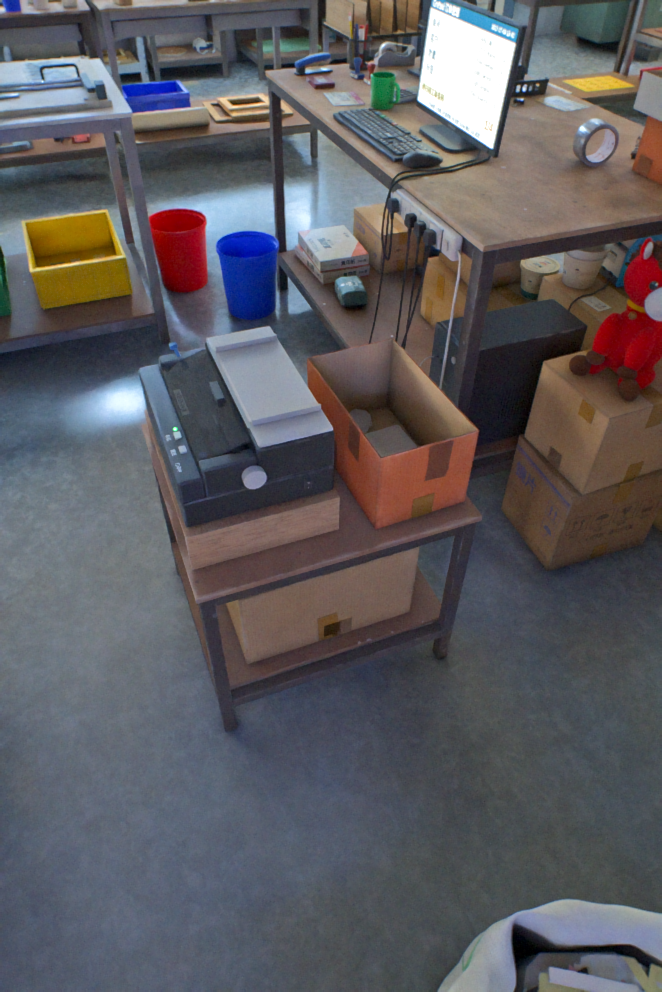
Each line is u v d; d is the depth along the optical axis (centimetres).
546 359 195.7
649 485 186.6
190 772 156.6
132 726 164.4
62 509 216.1
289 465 125.0
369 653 164.4
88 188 405.0
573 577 197.8
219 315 301.7
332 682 173.2
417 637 167.7
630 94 493.3
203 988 127.6
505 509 214.2
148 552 203.6
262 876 141.2
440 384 186.0
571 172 186.2
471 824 148.8
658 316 152.5
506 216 165.0
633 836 147.3
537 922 94.8
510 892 139.4
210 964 130.3
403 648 167.9
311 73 256.2
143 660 177.4
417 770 157.2
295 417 125.3
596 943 95.2
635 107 178.6
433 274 250.1
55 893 138.7
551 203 170.8
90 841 145.8
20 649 179.5
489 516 215.1
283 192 288.4
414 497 137.5
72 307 278.0
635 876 141.6
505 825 148.7
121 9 358.3
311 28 396.3
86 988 127.5
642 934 93.5
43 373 269.2
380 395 165.2
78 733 163.1
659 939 93.1
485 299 164.2
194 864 142.8
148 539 207.3
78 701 169.0
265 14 394.8
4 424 246.3
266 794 153.1
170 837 146.5
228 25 391.8
